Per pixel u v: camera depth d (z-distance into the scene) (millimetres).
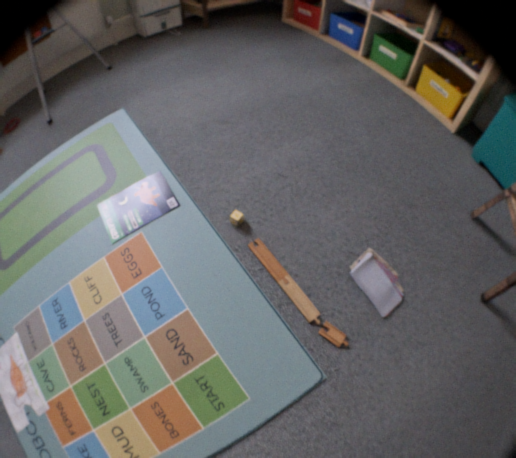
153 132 1084
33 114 1234
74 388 726
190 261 871
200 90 1190
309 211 939
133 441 680
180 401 728
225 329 800
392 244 899
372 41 1241
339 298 834
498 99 939
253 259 878
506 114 740
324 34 1438
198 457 671
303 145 1048
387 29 1177
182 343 785
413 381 738
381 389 735
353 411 716
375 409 715
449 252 891
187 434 694
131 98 1192
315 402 730
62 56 1328
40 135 1142
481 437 640
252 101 1151
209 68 1272
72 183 996
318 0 1425
